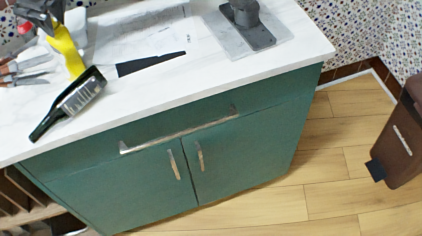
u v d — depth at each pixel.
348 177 1.547
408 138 1.223
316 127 1.714
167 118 0.812
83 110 0.723
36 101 0.748
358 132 1.683
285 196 1.517
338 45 1.595
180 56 0.796
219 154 1.070
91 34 0.869
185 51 0.803
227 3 0.871
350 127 1.703
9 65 0.788
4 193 0.863
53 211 1.013
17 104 0.748
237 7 0.735
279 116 1.008
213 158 1.078
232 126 0.956
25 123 0.713
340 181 1.539
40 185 0.843
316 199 1.498
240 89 0.823
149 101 0.726
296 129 1.129
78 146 0.770
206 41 0.821
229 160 1.134
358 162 1.587
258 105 0.914
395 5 1.465
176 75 0.764
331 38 1.527
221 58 0.786
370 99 1.798
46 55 0.798
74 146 0.764
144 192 1.106
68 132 0.692
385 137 1.404
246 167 1.239
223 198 1.529
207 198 1.361
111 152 0.843
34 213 1.008
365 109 1.762
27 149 0.673
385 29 1.616
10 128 0.708
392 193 1.478
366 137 1.663
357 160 1.594
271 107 0.948
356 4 1.374
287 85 0.884
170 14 0.888
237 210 1.493
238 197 1.528
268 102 0.920
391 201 1.455
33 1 0.547
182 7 0.905
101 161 0.859
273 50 0.794
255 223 1.455
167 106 0.738
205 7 0.900
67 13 0.810
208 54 0.796
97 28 0.880
